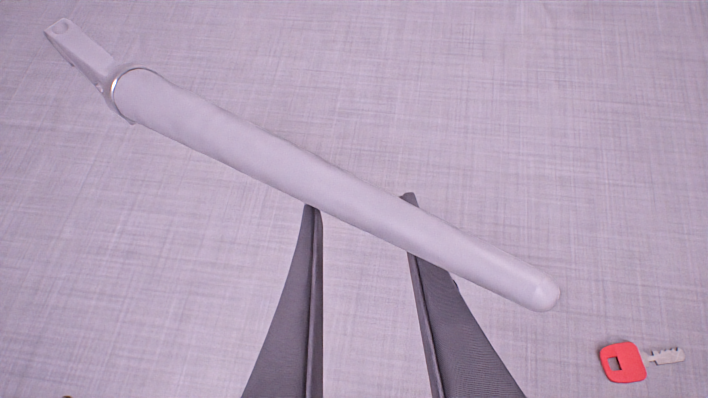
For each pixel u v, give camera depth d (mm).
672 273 353
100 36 497
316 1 500
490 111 426
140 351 352
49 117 454
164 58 478
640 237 367
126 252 388
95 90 465
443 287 114
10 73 482
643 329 337
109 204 408
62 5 521
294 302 116
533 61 448
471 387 92
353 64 460
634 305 345
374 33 475
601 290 351
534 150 406
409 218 115
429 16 481
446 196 392
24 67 485
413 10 486
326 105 440
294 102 444
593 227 373
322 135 426
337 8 494
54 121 452
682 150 397
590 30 460
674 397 317
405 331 347
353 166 410
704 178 385
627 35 454
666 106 417
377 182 402
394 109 433
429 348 102
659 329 336
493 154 407
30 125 451
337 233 384
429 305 112
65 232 399
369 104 438
